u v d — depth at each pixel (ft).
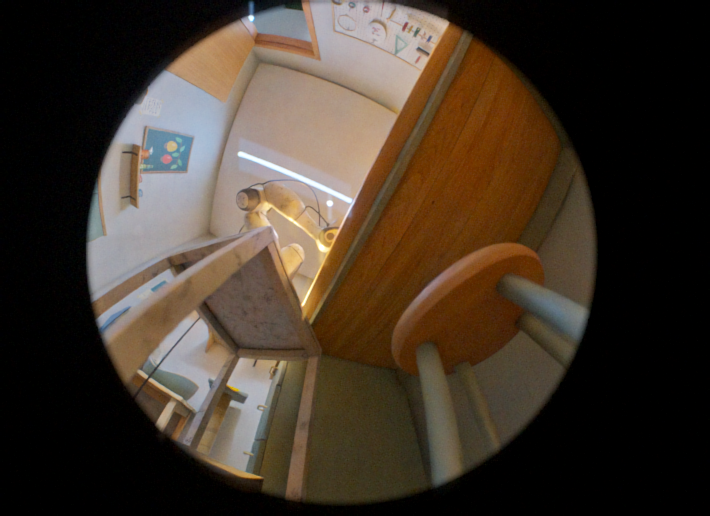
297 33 3.508
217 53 2.216
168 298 0.325
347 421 1.376
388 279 1.569
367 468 0.912
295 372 1.708
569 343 0.584
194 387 1.888
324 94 4.876
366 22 1.690
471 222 1.304
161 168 3.258
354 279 1.570
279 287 1.137
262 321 1.455
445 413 0.354
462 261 0.537
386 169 1.150
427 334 0.619
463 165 1.096
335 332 1.916
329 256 1.467
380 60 2.851
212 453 1.360
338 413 1.436
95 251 1.800
